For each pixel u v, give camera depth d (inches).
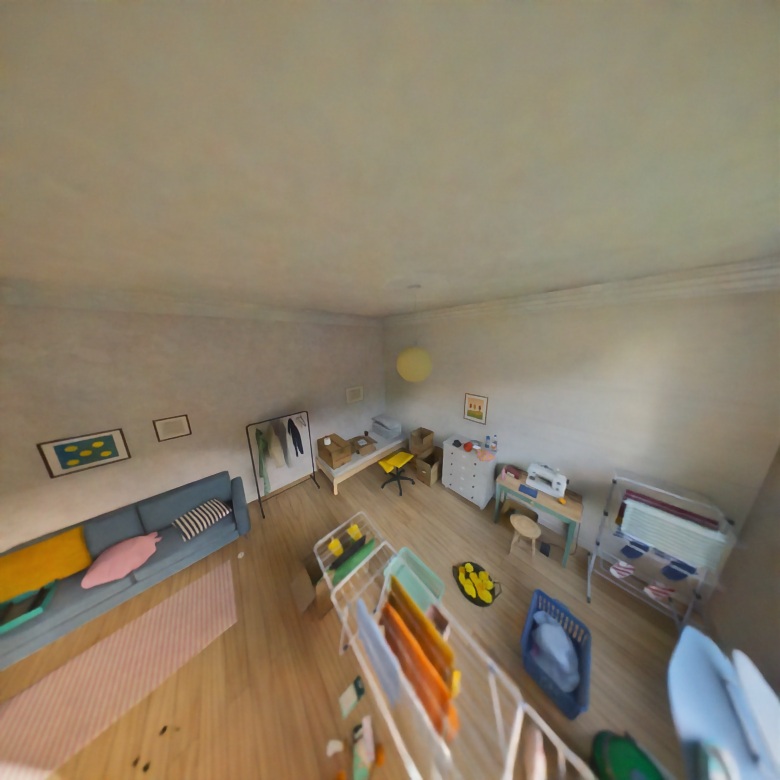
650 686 57.73
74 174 24.63
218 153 22.09
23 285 64.58
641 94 17.13
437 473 141.45
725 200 30.36
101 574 69.63
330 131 19.89
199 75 15.65
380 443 168.17
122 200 29.16
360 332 168.05
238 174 24.86
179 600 77.93
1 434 68.25
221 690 57.74
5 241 40.34
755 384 59.51
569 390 91.97
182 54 14.50
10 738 50.89
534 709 54.30
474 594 78.27
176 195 28.28
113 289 75.79
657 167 24.42
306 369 139.92
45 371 72.21
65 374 75.08
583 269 59.48
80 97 16.97
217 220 34.11
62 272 57.90
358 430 182.05
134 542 79.41
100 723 52.79
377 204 30.52
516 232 38.79
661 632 68.34
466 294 89.93
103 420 82.63
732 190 28.33
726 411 63.64
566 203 30.69
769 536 55.94
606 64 15.24
